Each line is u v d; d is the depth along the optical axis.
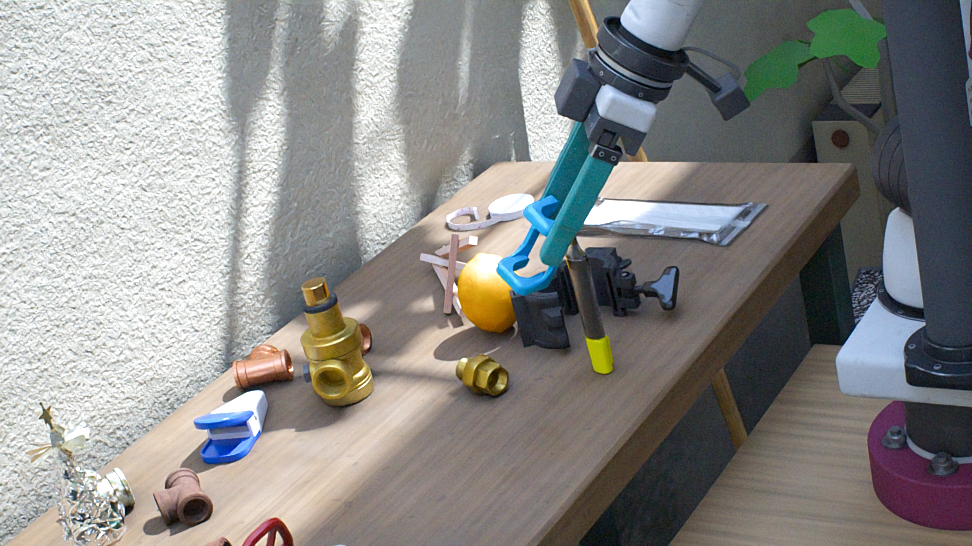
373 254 1.594
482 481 1.095
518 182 1.655
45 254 1.234
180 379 1.369
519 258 1.144
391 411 1.232
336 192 1.540
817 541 1.185
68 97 1.246
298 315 1.465
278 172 1.466
